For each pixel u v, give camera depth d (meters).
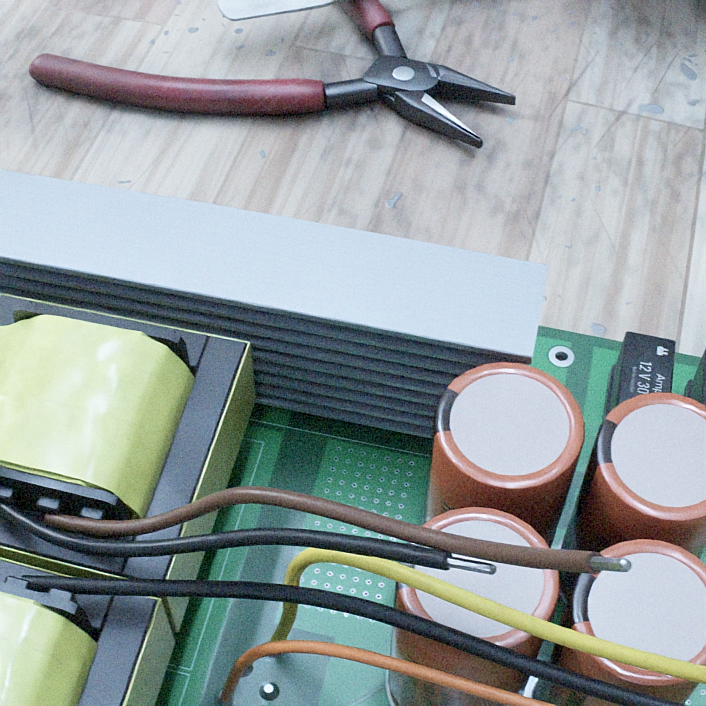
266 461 0.292
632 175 0.355
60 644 0.210
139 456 0.235
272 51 0.386
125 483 0.231
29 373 0.241
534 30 0.394
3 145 0.361
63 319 0.248
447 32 0.393
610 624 0.212
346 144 0.361
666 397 0.240
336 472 0.291
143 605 0.225
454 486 0.236
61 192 0.280
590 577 0.217
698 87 0.380
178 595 0.215
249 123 0.366
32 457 0.228
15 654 0.205
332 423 0.299
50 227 0.273
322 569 0.276
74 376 0.240
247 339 0.273
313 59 0.384
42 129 0.365
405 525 0.190
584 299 0.327
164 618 0.231
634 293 0.329
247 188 0.350
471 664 0.213
